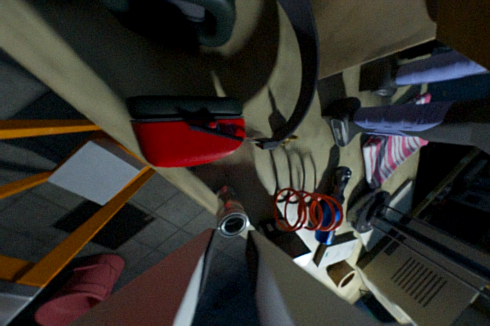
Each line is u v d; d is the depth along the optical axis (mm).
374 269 533
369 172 338
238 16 148
